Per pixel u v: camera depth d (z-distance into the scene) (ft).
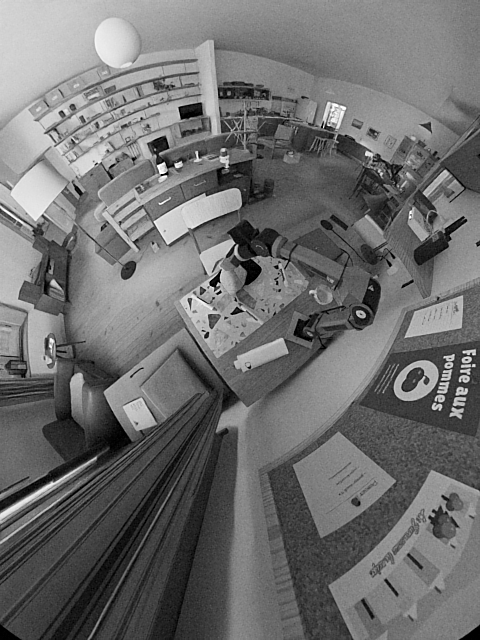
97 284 5.131
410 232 0.830
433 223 1.047
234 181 4.262
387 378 0.601
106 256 4.711
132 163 7.082
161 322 4.663
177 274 5.098
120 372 4.171
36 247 2.947
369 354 1.053
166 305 4.810
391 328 0.995
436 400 0.200
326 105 5.838
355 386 0.881
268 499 0.359
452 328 0.287
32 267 2.880
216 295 2.288
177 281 5.026
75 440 1.615
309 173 7.314
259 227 5.612
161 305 4.812
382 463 0.214
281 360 2.048
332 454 0.455
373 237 2.847
